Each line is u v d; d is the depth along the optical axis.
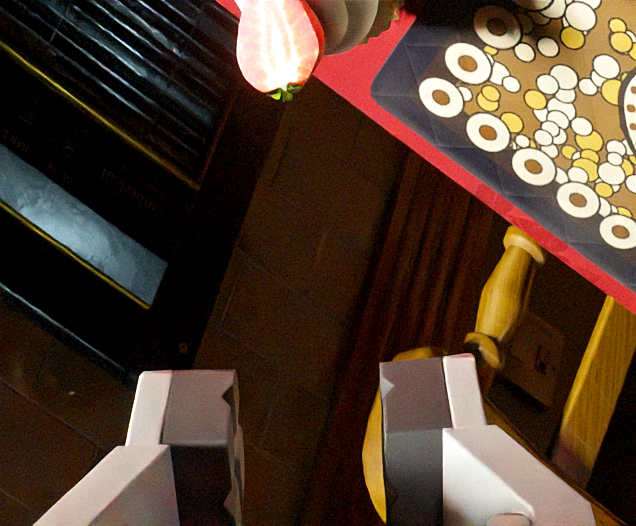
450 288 1.243
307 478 1.098
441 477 0.149
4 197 0.995
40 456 0.958
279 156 1.223
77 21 1.224
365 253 1.238
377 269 1.203
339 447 1.098
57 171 1.014
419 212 1.256
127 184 1.050
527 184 0.450
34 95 1.020
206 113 1.275
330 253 1.213
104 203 1.029
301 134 1.250
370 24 0.349
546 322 1.357
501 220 1.379
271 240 1.178
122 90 1.205
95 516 0.128
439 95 0.430
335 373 1.161
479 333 0.567
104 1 1.204
